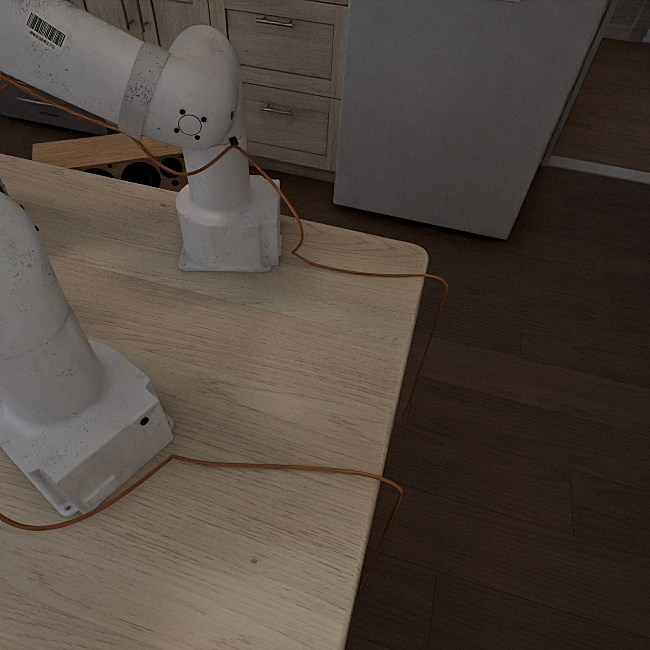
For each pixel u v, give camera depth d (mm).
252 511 451
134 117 428
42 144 1879
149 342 579
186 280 653
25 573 407
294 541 435
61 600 396
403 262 700
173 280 652
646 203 2187
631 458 1327
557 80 1440
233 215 628
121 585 405
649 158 2469
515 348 1571
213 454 487
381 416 526
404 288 664
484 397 1437
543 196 2183
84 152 1856
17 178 793
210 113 440
